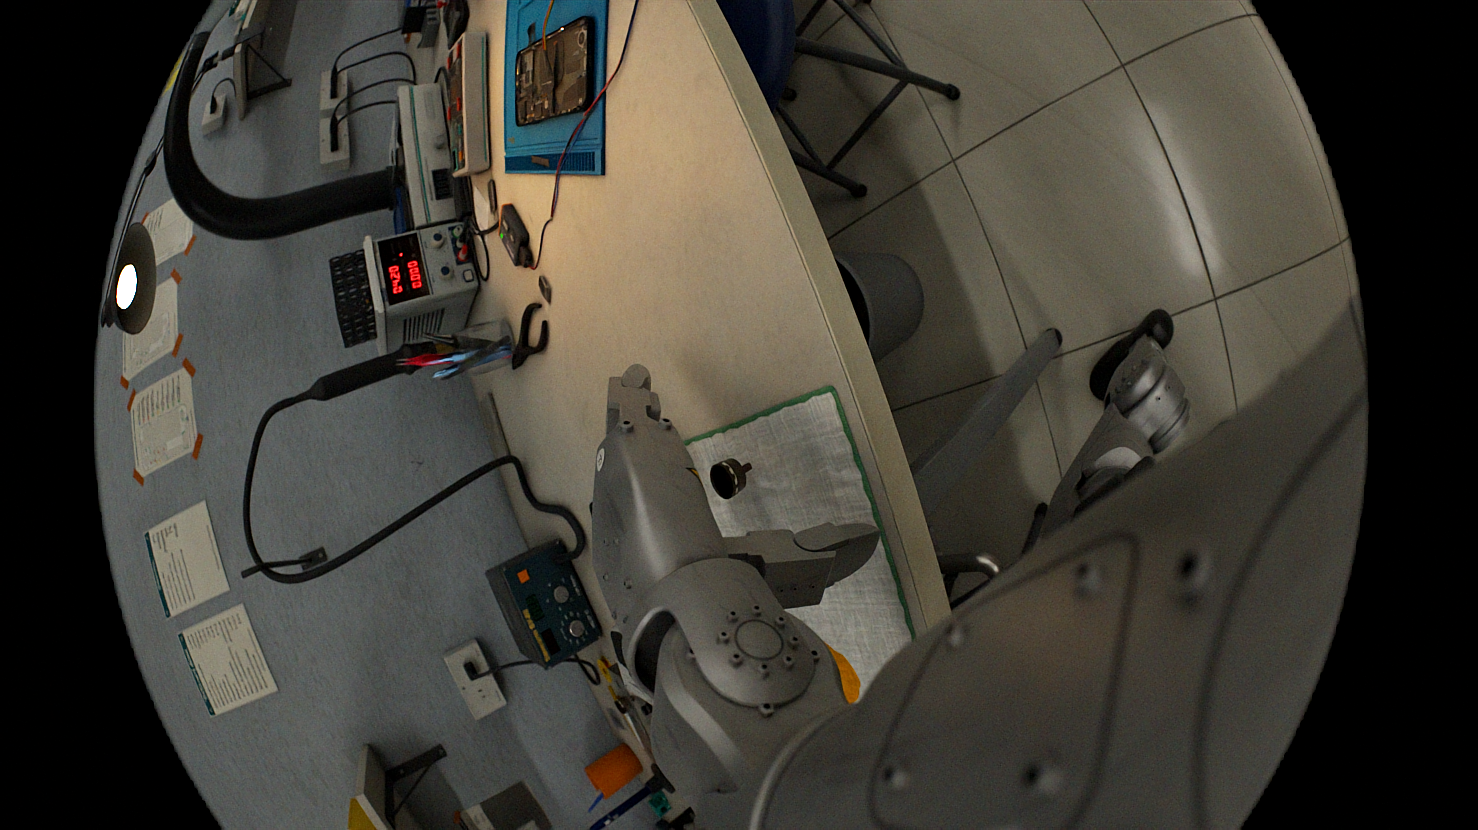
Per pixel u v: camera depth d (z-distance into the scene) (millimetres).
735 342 313
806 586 210
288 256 676
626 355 414
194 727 327
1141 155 583
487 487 866
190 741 294
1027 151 741
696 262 319
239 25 416
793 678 128
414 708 676
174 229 471
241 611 507
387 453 760
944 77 805
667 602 151
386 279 588
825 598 314
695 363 348
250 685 476
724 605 146
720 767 108
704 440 363
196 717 344
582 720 862
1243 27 277
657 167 321
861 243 1068
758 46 544
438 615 753
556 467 622
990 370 926
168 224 455
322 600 623
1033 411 877
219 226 429
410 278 612
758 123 262
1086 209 694
